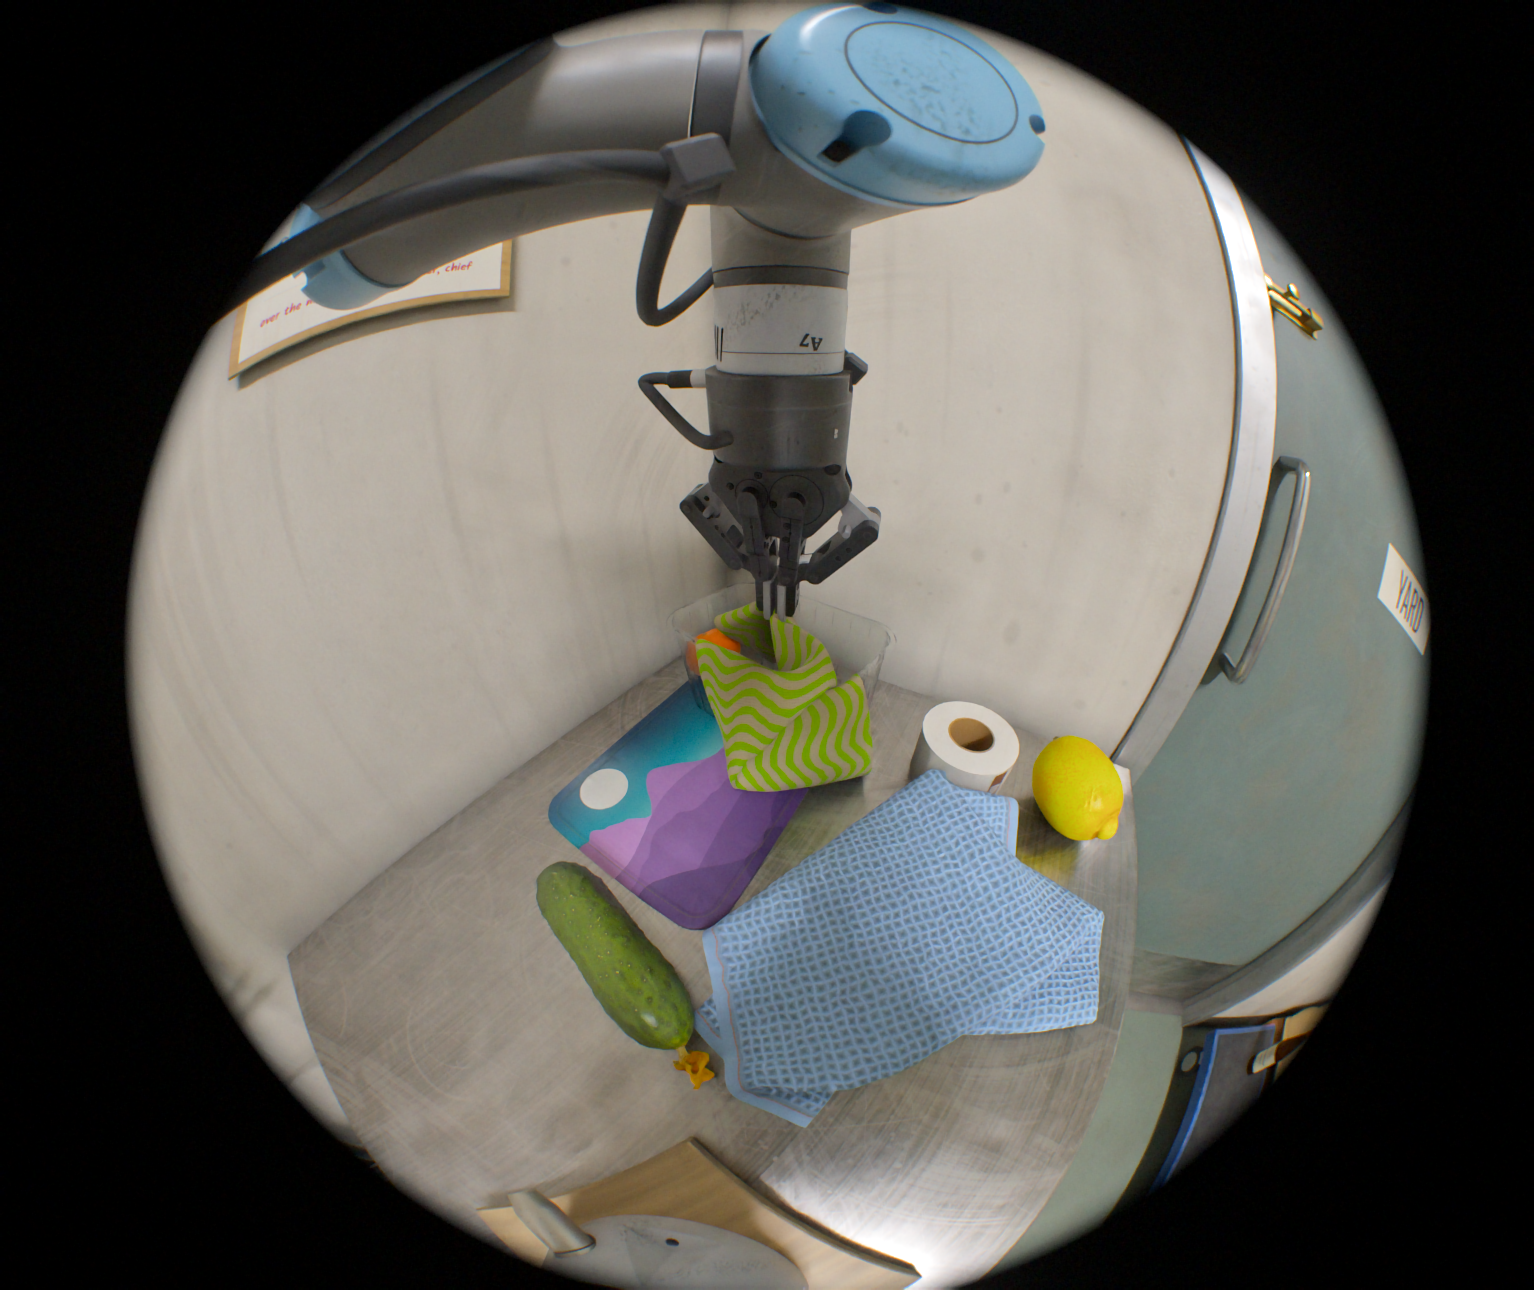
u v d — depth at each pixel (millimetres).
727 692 270
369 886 173
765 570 248
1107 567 257
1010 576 318
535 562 290
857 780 318
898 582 389
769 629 331
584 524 320
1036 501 273
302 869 117
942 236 188
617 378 286
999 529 305
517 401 221
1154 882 391
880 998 153
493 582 261
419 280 99
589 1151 72
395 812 210
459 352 163
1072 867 223
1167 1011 377
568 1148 69
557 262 180
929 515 337
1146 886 403
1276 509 147
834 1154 86
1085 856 228
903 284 234
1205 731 287
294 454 88
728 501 217
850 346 292
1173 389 150
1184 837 338
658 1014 135
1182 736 312
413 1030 95
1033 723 365
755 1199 56
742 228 91
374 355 109
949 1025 132
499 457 229
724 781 316
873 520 208
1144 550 229
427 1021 107
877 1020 142
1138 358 158
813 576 239
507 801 283
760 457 165
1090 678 306
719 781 316
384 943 140
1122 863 212
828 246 99
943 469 308
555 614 323
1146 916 416
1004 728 293
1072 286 157
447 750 254
